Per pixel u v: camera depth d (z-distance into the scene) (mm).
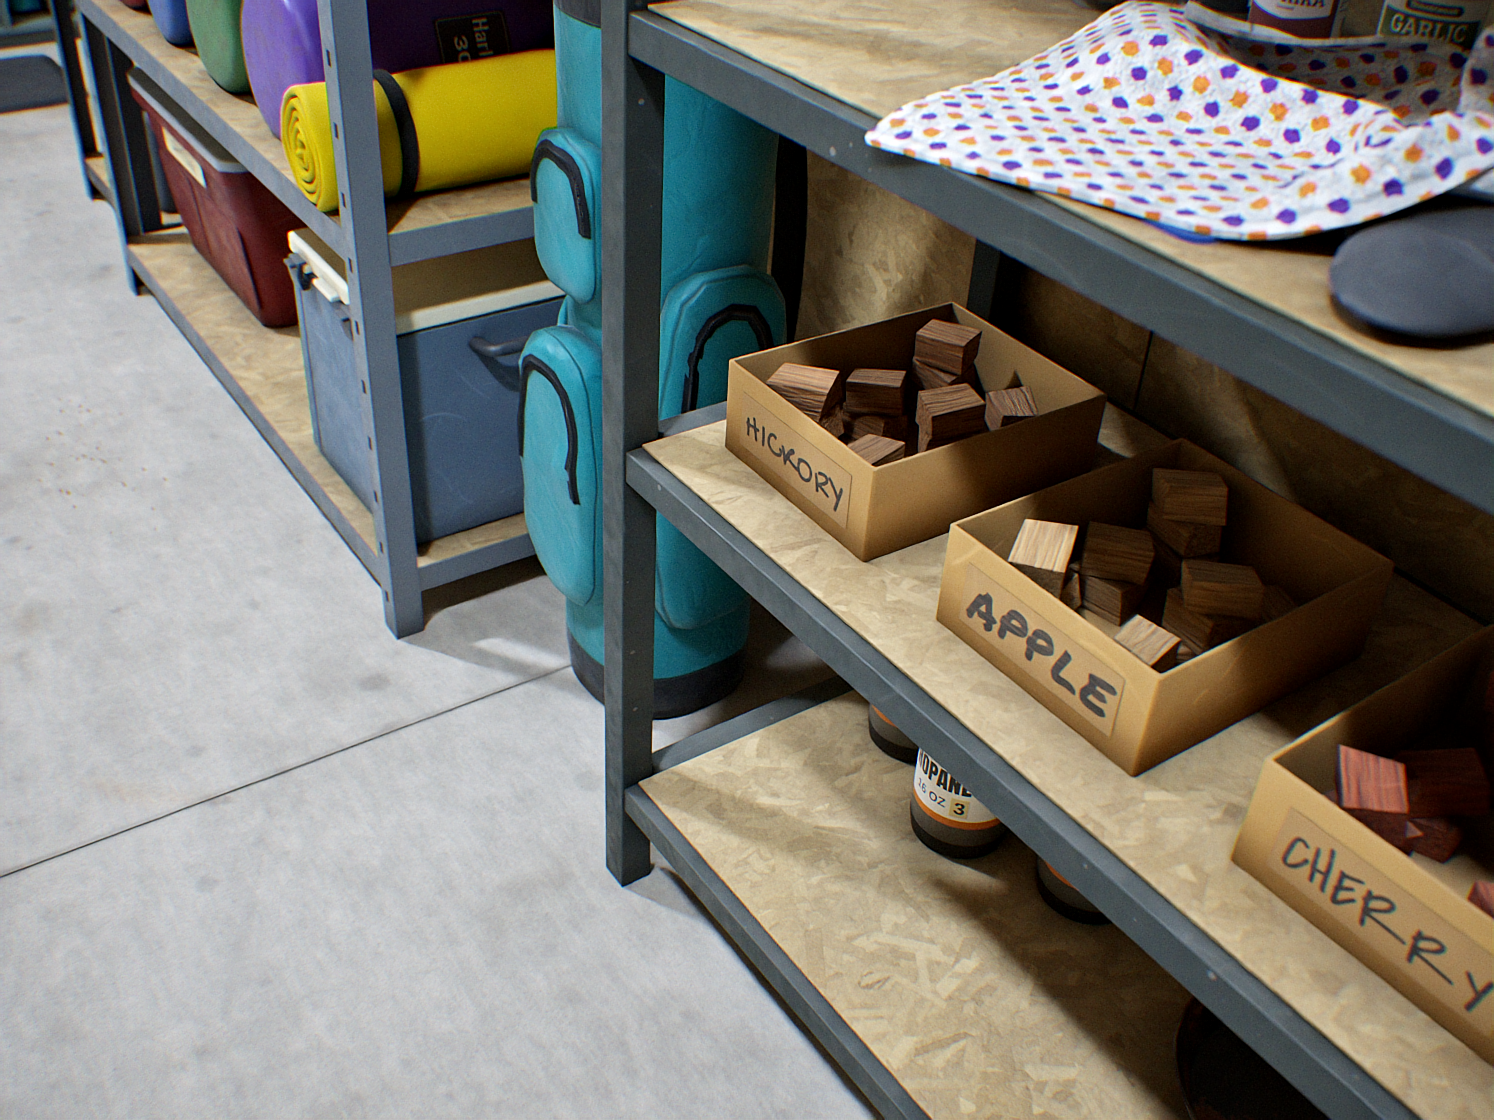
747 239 1483
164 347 2518
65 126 3378
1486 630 965
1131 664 923
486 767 1716
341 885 1557
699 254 1455
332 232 1638
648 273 1179
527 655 1888
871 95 908
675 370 1488
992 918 1372
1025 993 1302
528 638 1917
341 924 1514
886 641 1059
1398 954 810
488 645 1901
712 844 1431
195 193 2415
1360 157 714
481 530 1938
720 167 1408
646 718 1456
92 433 2276
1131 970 1329
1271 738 994
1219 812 932
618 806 1513
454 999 1445
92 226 2920
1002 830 1428
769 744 1553
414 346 1745
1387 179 708
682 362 1487
